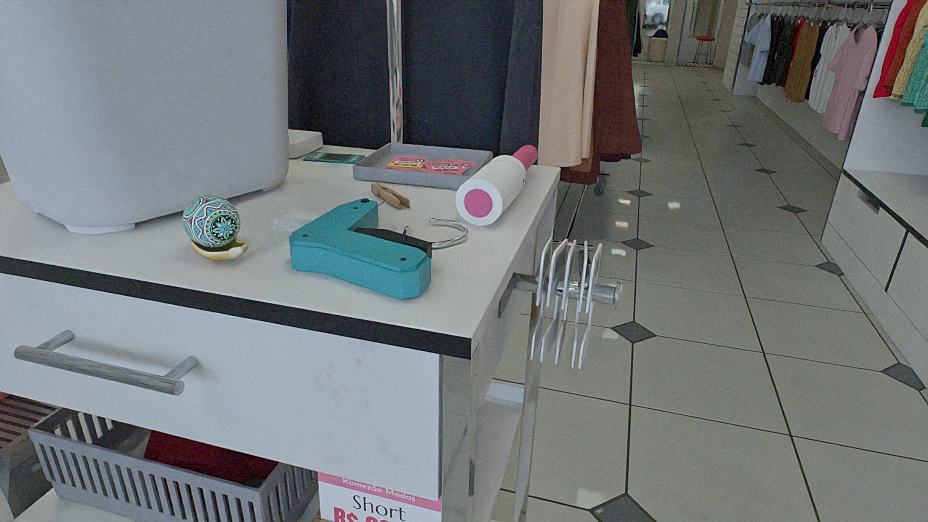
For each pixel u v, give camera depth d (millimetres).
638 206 3127
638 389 1650
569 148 2090
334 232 480
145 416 524
